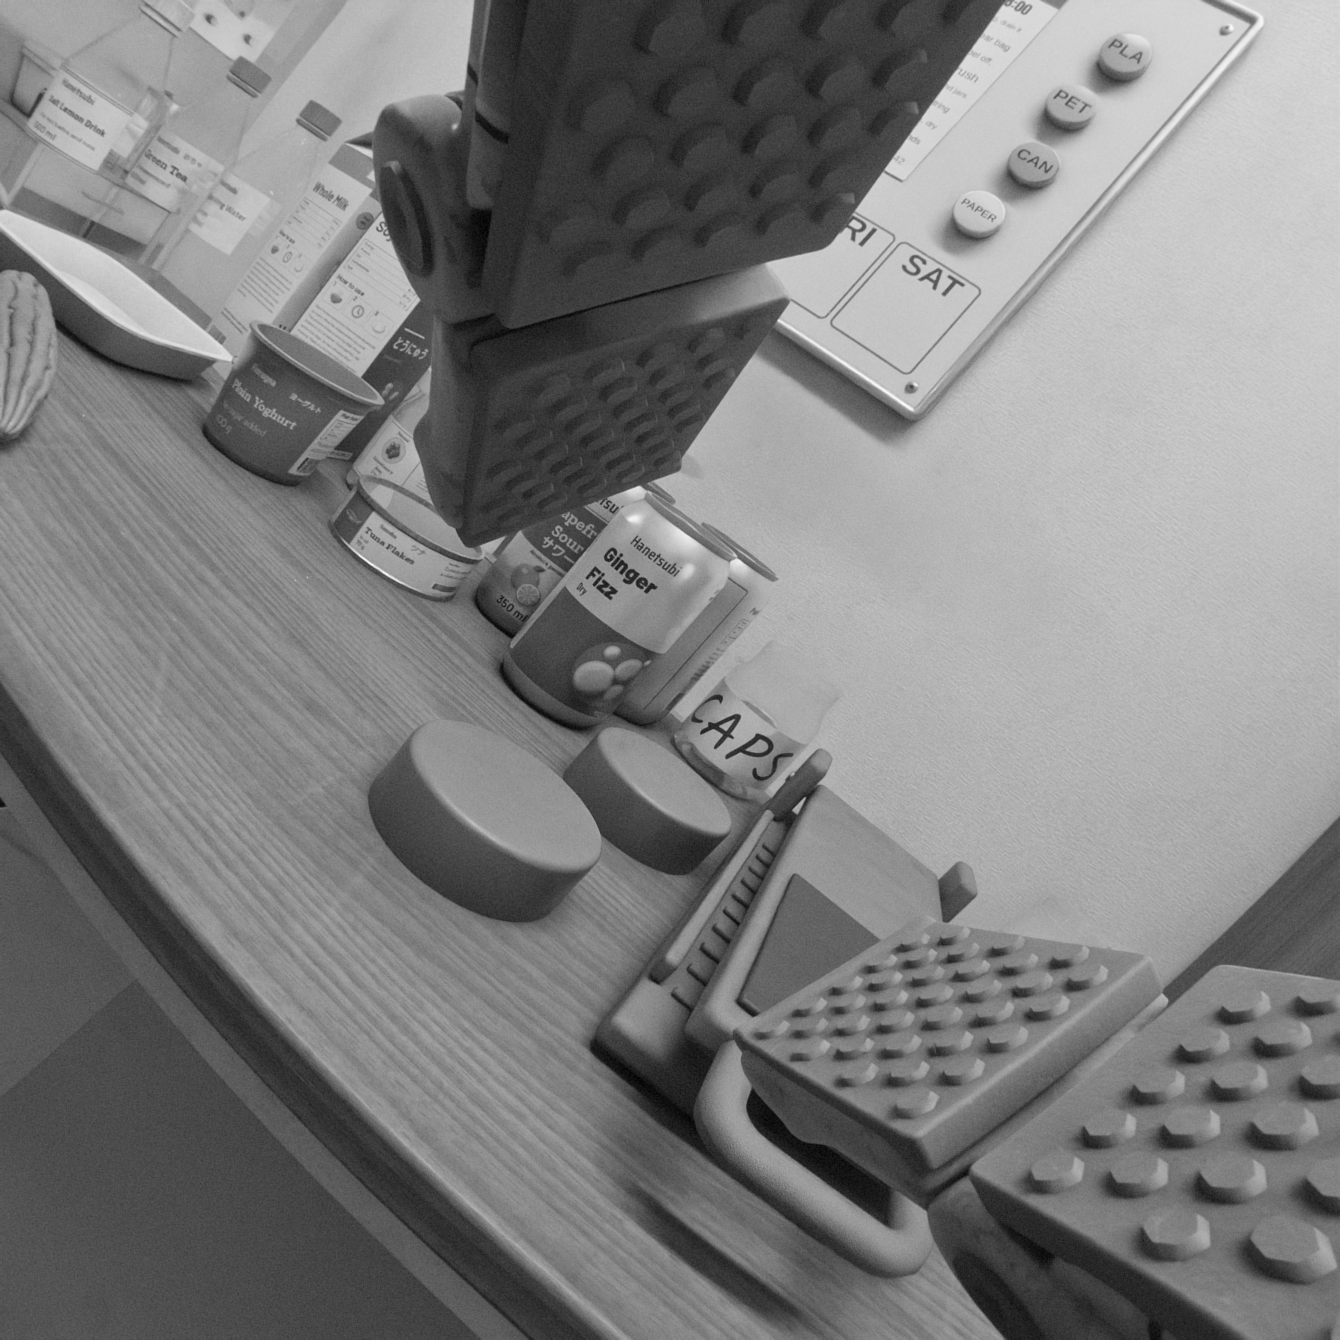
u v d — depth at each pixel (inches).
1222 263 20.05
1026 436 21.72
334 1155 6.96
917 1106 2.17
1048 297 21.45
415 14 27.18
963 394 22.17
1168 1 19.85
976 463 22.11
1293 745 19.77
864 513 22.98
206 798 8.94
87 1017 21.50
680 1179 8.44
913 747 22.66
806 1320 7.52
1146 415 20.80
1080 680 21.41
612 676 17.47
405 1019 8.14
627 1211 7.59
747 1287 7.51
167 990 8.09
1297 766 19.73
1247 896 20.07
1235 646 20.22
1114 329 20.97
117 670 9.64
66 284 17.12
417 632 17.11
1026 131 21.09
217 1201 12.35
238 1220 12.26
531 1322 6.40
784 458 23.58
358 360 21.79
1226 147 19.88
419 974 8.86
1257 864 20.01
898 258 22.22
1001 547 21.96
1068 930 21.45
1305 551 19.64
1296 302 19.52
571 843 11.32
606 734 15.78
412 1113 7.13
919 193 22.00
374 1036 7.67
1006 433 21.87
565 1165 7.68
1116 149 20.40
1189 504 20.53
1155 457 20.76
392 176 1.99
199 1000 7.34
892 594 22.79
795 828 16.37
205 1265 11.93
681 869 15.21
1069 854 21.47
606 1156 8.13
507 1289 6.46
